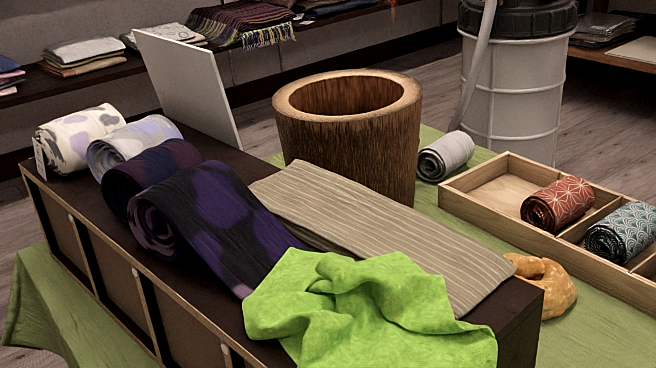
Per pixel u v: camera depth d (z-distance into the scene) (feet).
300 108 3.099
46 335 3.124
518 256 2.564
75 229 2.475
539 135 4.896
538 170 3.260
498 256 1.847
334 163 2.749
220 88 2.629
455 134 3.523
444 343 1.580
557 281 2.410
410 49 10.424
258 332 1.625
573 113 7.724
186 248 1.971
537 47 4.537
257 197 2.263
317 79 3.143
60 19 6.940
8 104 5.825
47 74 6.455
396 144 2.775
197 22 7.602
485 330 1.604
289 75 9.087
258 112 8.510
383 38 10.015
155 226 2.048
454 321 1.561
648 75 8.518
